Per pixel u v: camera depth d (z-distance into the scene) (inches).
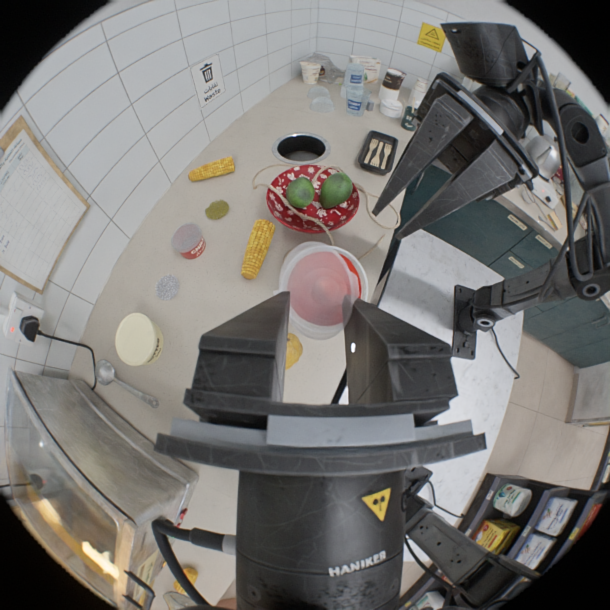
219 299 19.58
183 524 13.28
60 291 14.08
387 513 2.03
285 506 2.04
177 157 22.11
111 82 8.80
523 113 4.14
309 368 18.13
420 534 9.33
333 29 25.88
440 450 2.16
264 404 2.48
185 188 23.33
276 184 21.26
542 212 25.25
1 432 5.68
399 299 22.38
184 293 19.67
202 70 16.42
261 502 2.16
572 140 3.24
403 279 23.01
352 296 6.24
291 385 17.72
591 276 6.26
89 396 14.43
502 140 3.96
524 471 41.57
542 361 52.60
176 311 19.17
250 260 18.83
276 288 19.96
